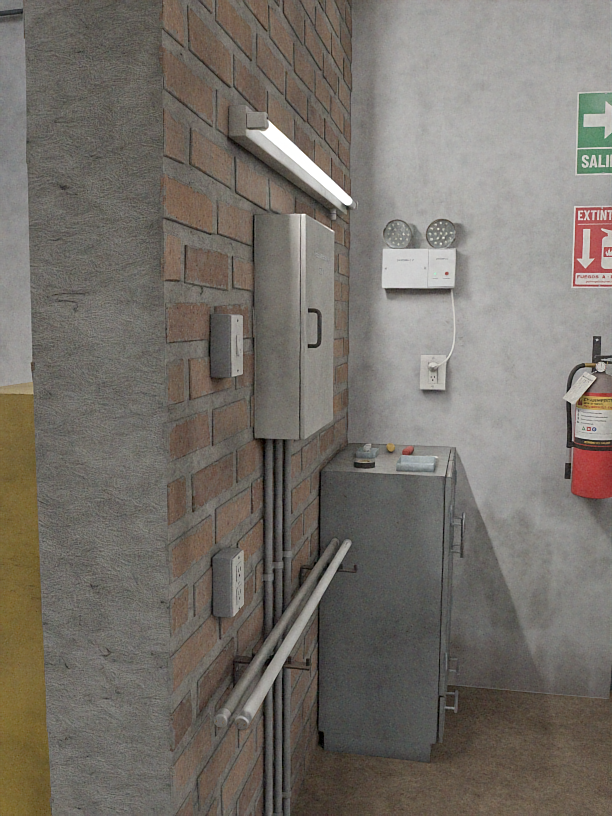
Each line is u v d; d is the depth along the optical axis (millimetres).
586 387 2812
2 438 1834
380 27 2978
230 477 1655
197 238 1429
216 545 1590
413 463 2722
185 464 1405
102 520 1356
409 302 3073
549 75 2867
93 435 1342
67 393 1343
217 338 1496
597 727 2857
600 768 2588
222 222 1553
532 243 2948
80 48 1270
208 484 1518
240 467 1725
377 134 3027
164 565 1340
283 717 2185
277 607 2041
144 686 1375
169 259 1291
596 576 3033
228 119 1564
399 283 2996
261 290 1782
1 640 1898
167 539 1333
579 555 3039
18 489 1840
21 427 1819
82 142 1287
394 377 3118
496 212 2964
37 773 1920
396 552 2576
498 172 2946
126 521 1346
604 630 3049
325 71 2510
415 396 3109
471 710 2994
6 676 1907
